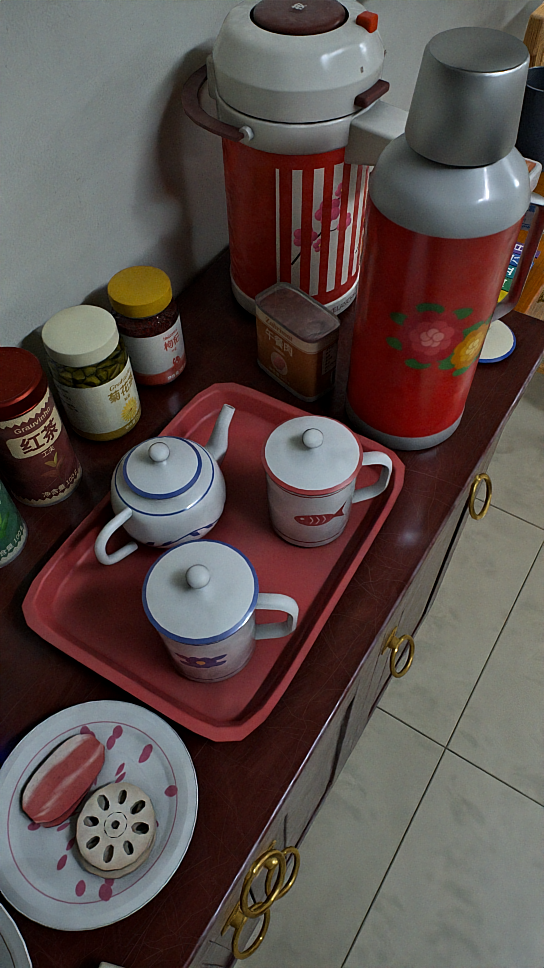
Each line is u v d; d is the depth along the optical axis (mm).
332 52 605
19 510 693
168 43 697
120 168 716
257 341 782
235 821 526
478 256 537
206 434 747
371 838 1293
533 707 1432
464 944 1196
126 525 617
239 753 555
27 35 560
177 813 518
